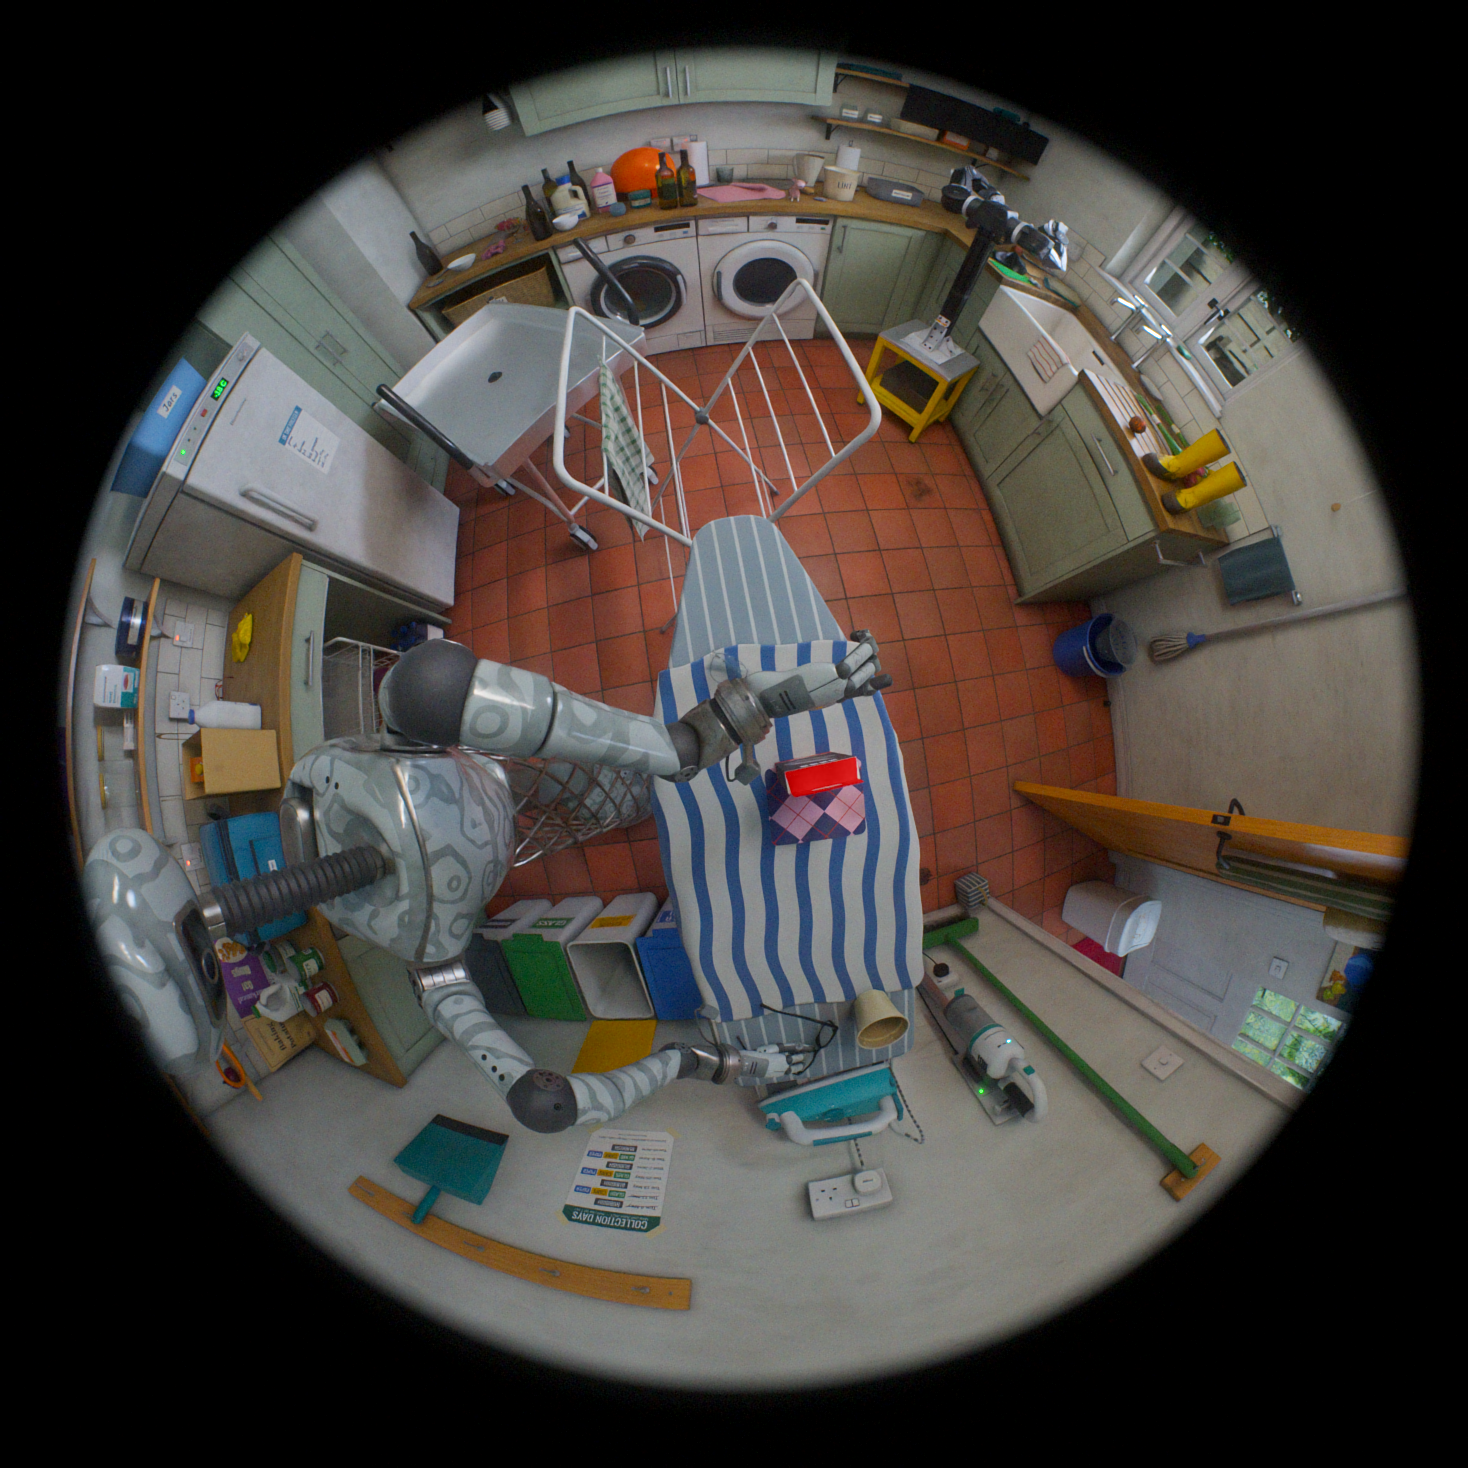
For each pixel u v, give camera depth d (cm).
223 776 40.1
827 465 59.9
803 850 60.5
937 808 148.0
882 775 60.8
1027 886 146.4
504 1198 31.7
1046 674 149.8
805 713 61.2
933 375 110.4
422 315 76.5
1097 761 148.3
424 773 33.6
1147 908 103.6
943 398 150.4
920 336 105.9
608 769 130.7
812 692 34.1
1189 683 98.1
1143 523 71.2
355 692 135.6
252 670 60.1
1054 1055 53.7
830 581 151.2
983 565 151.6
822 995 59.4
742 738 35.1
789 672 34.8
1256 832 36.2
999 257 63.5
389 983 75.7
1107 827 115.3
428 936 31.0
